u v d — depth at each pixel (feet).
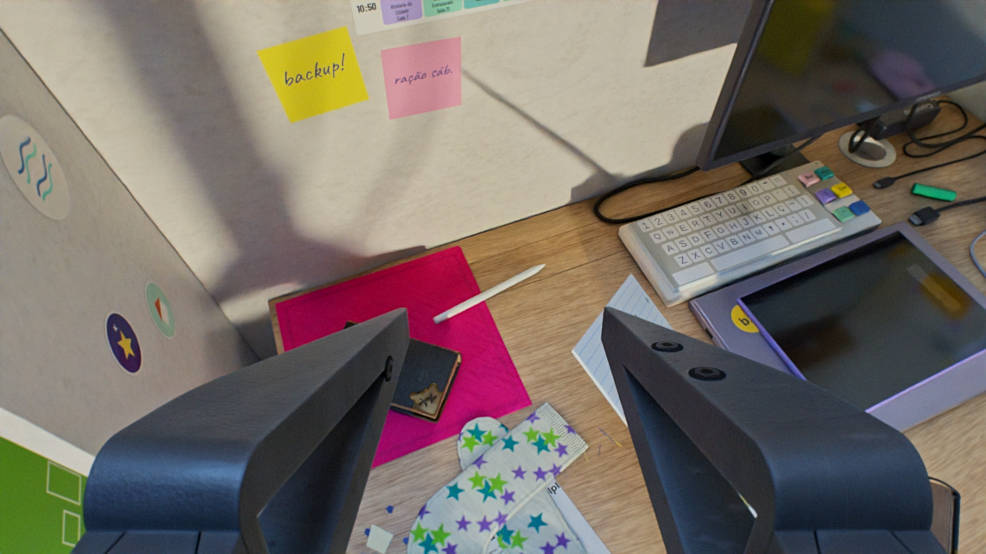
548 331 2.209
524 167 2.294
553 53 1.913
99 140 1.553
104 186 1.532
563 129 2.212
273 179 1.871
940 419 1.990
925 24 1.612
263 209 1.951
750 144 1.741
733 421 0.256
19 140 1.185
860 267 2.244
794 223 2.380
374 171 2.010
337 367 0.329
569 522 1.809
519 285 2.334
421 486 1.880
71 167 1.379
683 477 0.357
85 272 1.276
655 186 2.642
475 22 1.713
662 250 2.307
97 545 0.224
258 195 1.898
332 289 2.328
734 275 2.272
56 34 1.324
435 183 2.171
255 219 1.971
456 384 2.082
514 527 1.796
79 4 1.297
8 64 1.248
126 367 1.312
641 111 2.304
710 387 0.295
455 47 1.752
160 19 1.383
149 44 1.417
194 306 1.926
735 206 2.438
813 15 1.407
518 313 2.257
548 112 2.112
